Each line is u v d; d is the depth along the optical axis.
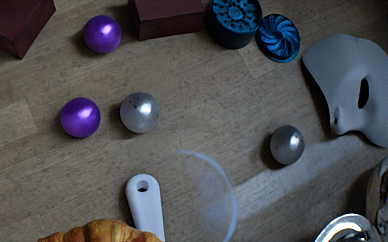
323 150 0.473
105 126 0.523
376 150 0.457
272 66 0.510
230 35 0.492
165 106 0.518
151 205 0.465
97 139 0.520
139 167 0.505
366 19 0.502
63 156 0.521
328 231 0.388
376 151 0.457
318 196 0.461
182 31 0.528
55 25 0.564
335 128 0.456
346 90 0.450
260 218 0.468
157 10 0.495
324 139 0.476
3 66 0.560
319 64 0.477
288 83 0.501
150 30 0.518
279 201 0.469
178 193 0.491
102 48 0.518
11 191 0.519
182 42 0.534
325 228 0.390
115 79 0.535
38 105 0.541
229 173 0.487
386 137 0.441
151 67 0.532
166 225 0.484
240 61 0.518
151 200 0.468
